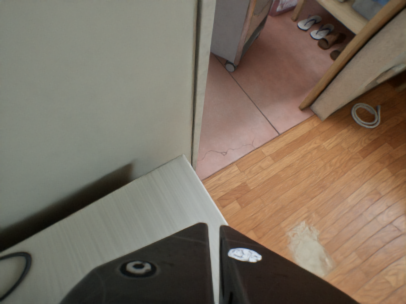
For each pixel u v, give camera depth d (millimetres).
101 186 393
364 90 1369
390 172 1310
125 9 157
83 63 175
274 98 1459
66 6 137
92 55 174
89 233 304
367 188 1261
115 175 387
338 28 1784
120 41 178
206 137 1317
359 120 1430
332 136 1378
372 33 924
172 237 72
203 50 237
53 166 265
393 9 832
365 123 1423
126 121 274
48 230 301
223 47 1372
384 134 1413
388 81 1591
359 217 1192
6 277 282
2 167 222
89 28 154
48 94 180
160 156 428
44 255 289
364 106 1473
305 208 1193
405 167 1330
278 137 1349
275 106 1435
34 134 207
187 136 418
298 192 1225
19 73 155
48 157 246
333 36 1634
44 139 219
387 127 1436
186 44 222
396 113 1484
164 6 172
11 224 328
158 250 61
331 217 1183
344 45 1712
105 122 253
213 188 1202
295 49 1650
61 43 152
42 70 161
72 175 308
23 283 279
